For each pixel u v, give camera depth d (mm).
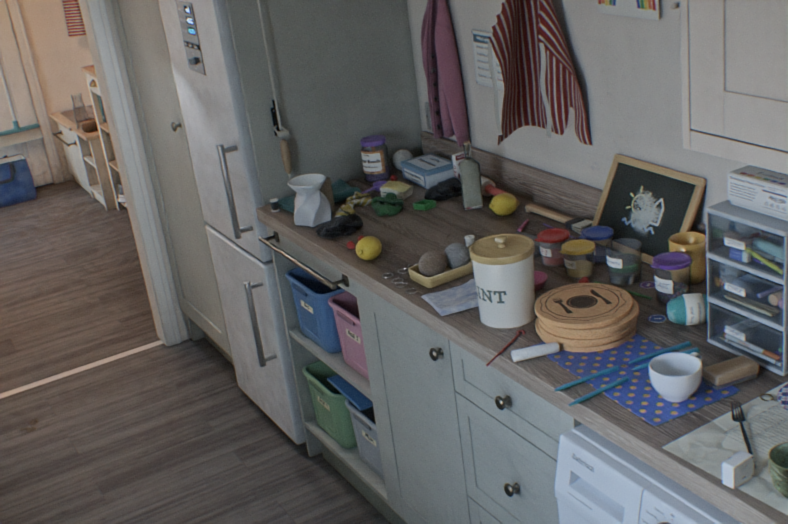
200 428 3931
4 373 4578
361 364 3042
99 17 4092
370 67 3353
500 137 2893
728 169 2351
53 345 4779
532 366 2137
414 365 2641
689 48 1865
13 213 6688
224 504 3462
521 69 2849
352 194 3227
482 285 2292
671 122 2465
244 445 3781
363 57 3331
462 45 3146
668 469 1802
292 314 3407
